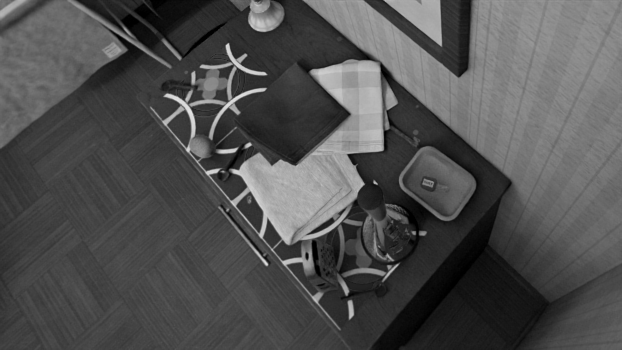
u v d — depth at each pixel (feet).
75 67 5.252
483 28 2.320
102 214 6.169
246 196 3.547
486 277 5.631
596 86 1.971
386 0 2.824
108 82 6.994
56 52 5.002
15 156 6.569
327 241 3.382
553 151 2.676
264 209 3.453
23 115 5.136
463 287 5.597
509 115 2.777
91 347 5.516
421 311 4.538
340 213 3.461
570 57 1.967
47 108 5.293
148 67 7.069
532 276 5.091
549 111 2.401
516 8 2.010
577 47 1.888
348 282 3.261
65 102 6.888
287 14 4.225
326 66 3.984
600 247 3.134
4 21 4.459
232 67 4.018
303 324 5.512
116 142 6.586
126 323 5.607
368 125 3.714
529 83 2.357
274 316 5.563
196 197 6.205
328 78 3.822
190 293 5.713
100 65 5.501
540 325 4.631
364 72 3.783
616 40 1.700
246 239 3.807
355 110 3.754
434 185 3.485
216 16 7.399
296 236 3.382
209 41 4.144
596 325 2.421
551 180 2.974
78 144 6.600
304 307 5.588
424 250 3.329
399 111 3.781
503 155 3.287
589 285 3.614
